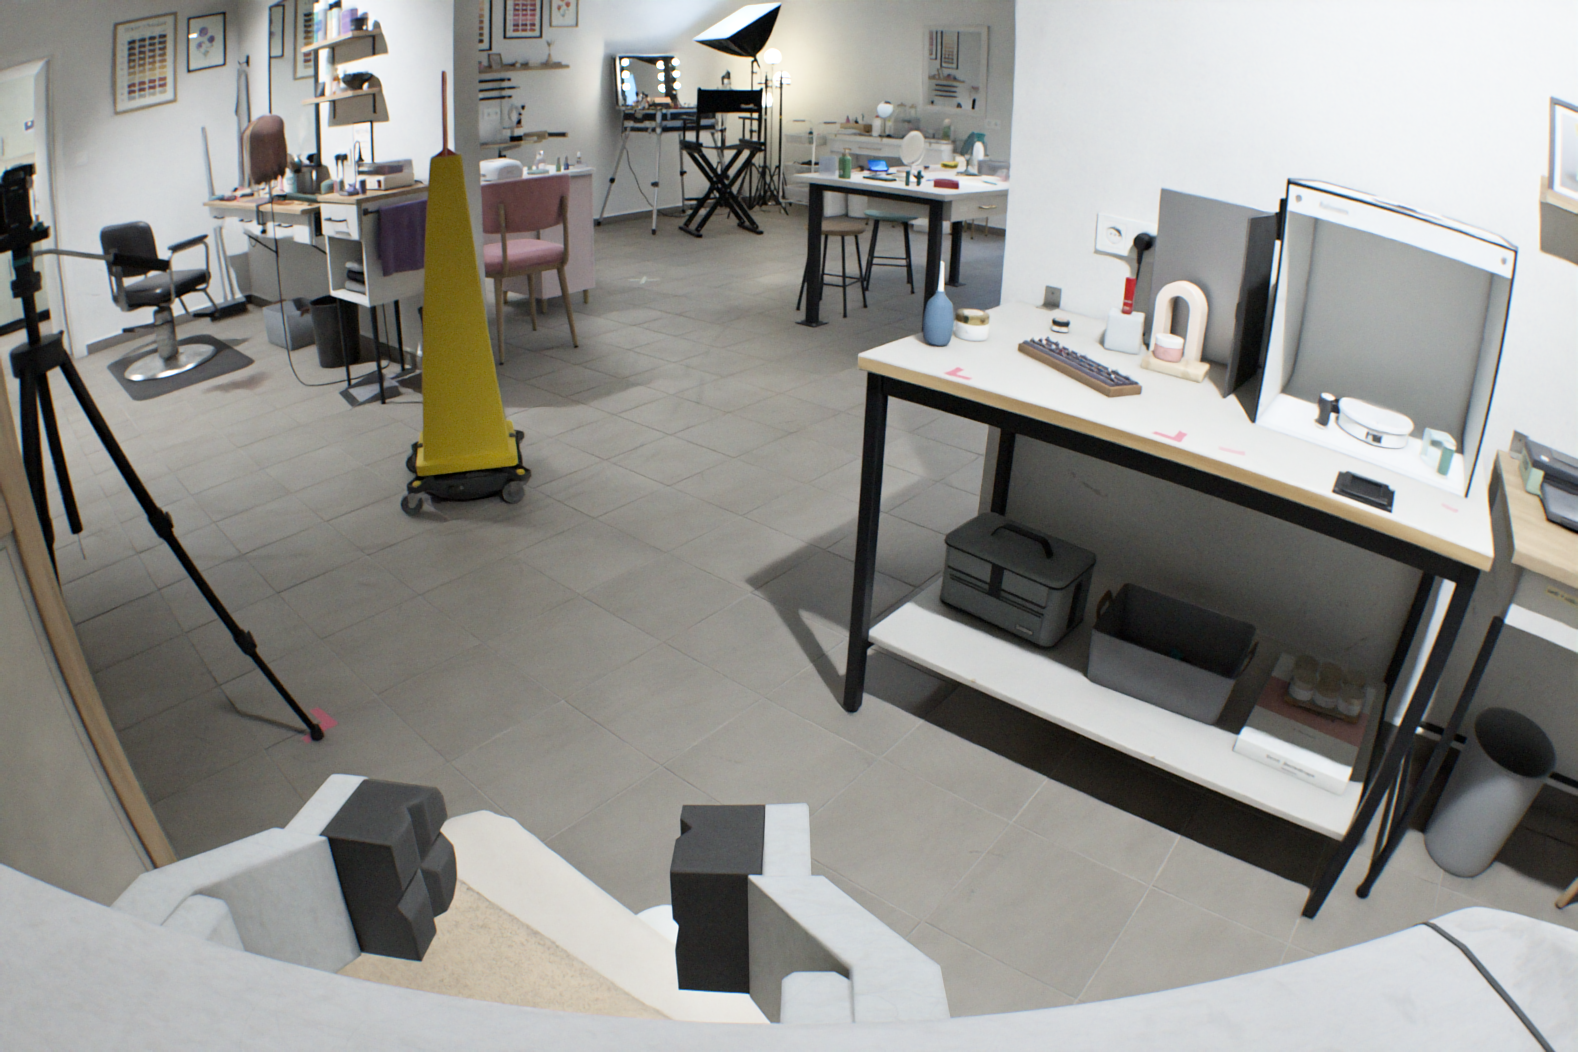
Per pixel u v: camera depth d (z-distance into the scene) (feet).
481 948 1.463
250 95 15.255
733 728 6.044
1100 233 5.954
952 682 6.510
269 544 8.124
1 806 1.873
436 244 8.060
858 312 16.027
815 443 10.529
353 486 9.333
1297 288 4.582
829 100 26.958
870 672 6.629
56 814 2.117
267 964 0.187
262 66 14.520
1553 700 4.362
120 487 9.216
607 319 15.418
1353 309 4.725
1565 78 3.201
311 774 5.340
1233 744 4.824
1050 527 7.054
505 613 7.230
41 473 4.110
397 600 7.333
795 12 26.512
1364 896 4.209
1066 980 4.074
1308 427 4.325
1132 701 5.267
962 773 5.624
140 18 13.125
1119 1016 0.176
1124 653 5.209
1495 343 3.421
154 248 12.131
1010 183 6.318
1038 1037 0.172
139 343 15.366
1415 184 4.299
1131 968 4.092
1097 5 5.335
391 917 0.304
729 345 14.009
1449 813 4.261
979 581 5.988
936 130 24.969
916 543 8.411
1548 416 4.055
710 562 8.054
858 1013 0.216
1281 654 5.445
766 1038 0.180
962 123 24.342
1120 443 4.252
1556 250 3.694
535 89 21.644
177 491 9.147
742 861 0.299
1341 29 4.245
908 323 15.452
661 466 9.882
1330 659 5.678
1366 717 4.742
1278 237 3.981
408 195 10.857
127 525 8.345
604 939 1.862
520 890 1.978
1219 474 3.936
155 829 2.571
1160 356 5.077
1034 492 7.057
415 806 0.328
